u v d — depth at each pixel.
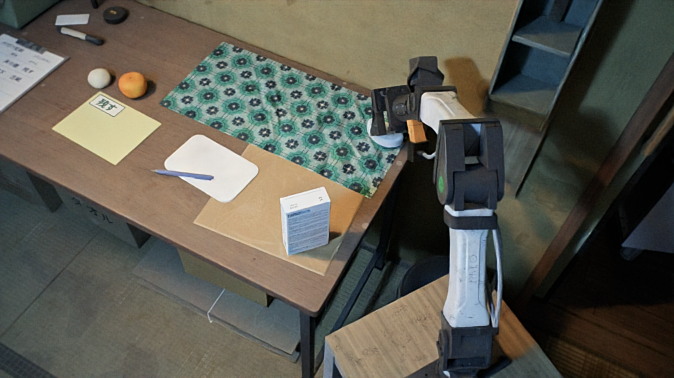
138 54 1.481
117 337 1.757
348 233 1.164
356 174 1.258
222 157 1.271
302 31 1.417
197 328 1.783
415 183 1.633
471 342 0.906
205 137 1.306
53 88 1.394
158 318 1.799
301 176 1.251
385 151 1.302
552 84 1.150
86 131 1.309
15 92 1.374
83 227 1.997
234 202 1.202
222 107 1.371
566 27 1.030
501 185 0.851
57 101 1.367
